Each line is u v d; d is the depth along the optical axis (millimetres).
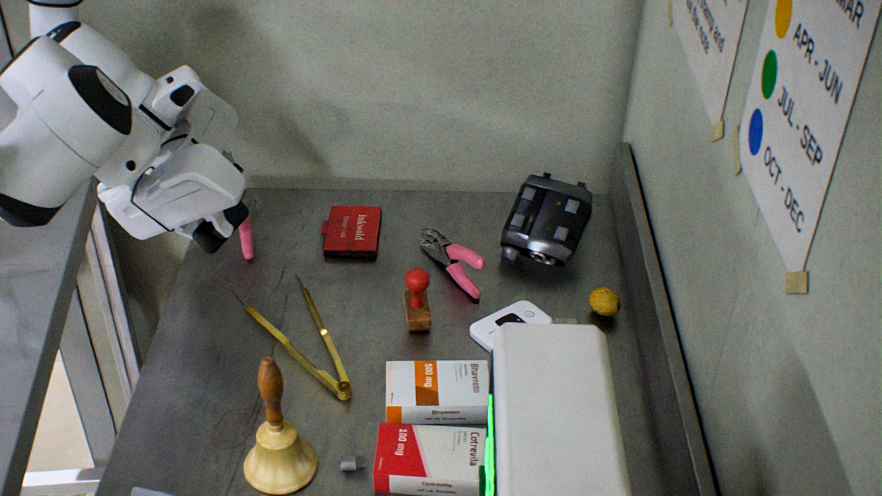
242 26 1448
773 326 783
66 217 1464
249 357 1221
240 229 1408
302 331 1256
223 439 1114
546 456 567
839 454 646
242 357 1222
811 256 706
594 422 587
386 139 1544
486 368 1144
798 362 726
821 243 687
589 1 1373
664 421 1063
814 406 692
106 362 1918
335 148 1563
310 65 1477
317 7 1418
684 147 1098
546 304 1277
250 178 1615
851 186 639
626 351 1200
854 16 638
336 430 1118
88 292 1808
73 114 983
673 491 1013
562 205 1323
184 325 1275
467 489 1023
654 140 1260
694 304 1034
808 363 706
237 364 1212
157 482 1068
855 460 621
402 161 1566
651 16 1301
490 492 615
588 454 567
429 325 1236
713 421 950
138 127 1116
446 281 1324
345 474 1066
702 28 1028
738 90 896
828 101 678
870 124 612
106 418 2013
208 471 1078
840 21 661
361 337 1242
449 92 1482
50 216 1036
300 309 1291
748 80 867
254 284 1337
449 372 1142
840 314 651
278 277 1347
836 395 654
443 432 1068
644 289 1189
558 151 1527
